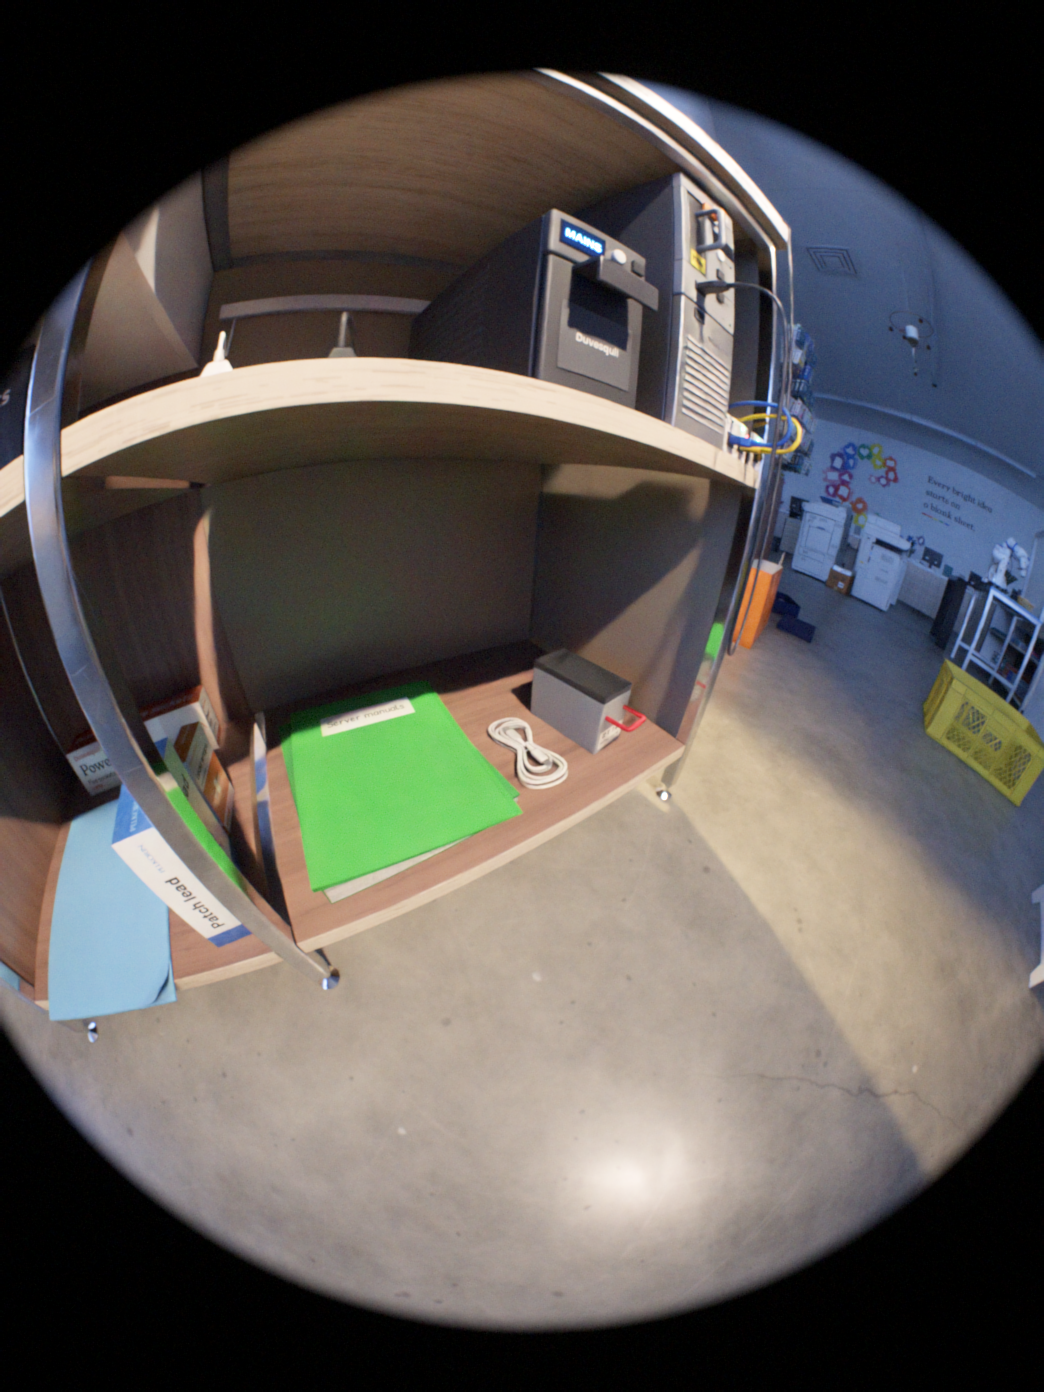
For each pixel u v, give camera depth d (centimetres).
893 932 34.4
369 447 30.2
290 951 25.0
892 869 45.1
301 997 29.4
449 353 24.4
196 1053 17.3
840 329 220.1
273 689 54.0
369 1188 11.5
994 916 26.0
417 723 50.4
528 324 16.4
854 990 28.8
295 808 39.1
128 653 34.3
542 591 77.6
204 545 37.1
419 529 57.1
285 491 40.7
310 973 28.2
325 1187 9.9
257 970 30.3
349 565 53.0
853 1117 12.5
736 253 18.3
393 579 59.0
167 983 16.4
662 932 41.9
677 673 55.1
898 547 267.5
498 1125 21.0
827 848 51.8
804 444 141.7
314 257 20.4
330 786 38.5
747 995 32.7
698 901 45.7
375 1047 26.7
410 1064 25.9
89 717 9.1
